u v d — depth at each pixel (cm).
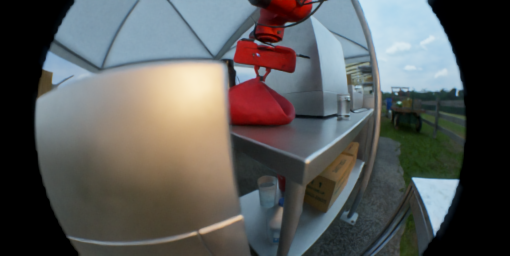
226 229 7.5
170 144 5.3
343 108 34.2
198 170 6.2
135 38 132.6
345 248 37.6
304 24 35.4
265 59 33.5
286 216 19.5
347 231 49.9
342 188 66.4
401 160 96.7
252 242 44.2
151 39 155.6
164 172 5.1
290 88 49.6
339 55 47.5
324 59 37.0
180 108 5.4
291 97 50.0
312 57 37.4
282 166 15.5
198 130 6.0
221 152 6.8
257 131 28.1
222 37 194.7
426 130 146.5
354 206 58.5
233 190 7.5
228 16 138.0
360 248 31.7
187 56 246.9
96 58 94.8
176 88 5.2
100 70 127.1
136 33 125.4
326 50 38.2
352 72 449.4
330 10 113.6
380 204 56.7
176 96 5.2
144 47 162.3
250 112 31.8
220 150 6.8
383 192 67.1
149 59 200.2
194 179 6.1
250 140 22.1
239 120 34.1
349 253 32.6
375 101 47.6
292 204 18.3
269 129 29.3
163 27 147.8
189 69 5.4
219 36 192.4
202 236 6.5
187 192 5.9
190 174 5.9
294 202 18.1
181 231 5.6
